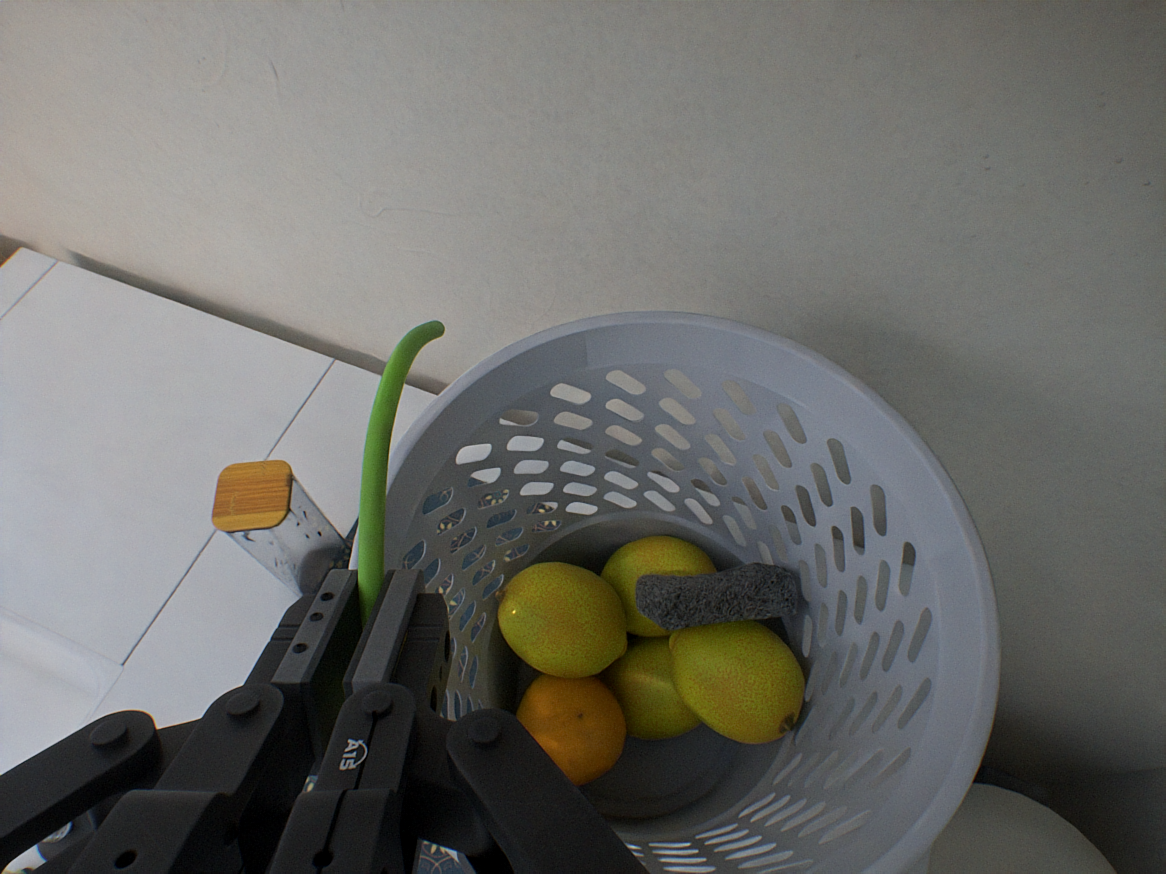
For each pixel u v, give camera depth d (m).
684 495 0.531
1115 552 0.568
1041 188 0.355
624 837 0.454
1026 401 0.474
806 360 0.391
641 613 0.500
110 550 0.661
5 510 0.681
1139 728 0.812
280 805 0.123
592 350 0.414
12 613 0.634
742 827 0.421
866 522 0.412
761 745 0.523
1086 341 0.418
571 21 0.379
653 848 0.427
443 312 0.663
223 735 0.115
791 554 0.493
